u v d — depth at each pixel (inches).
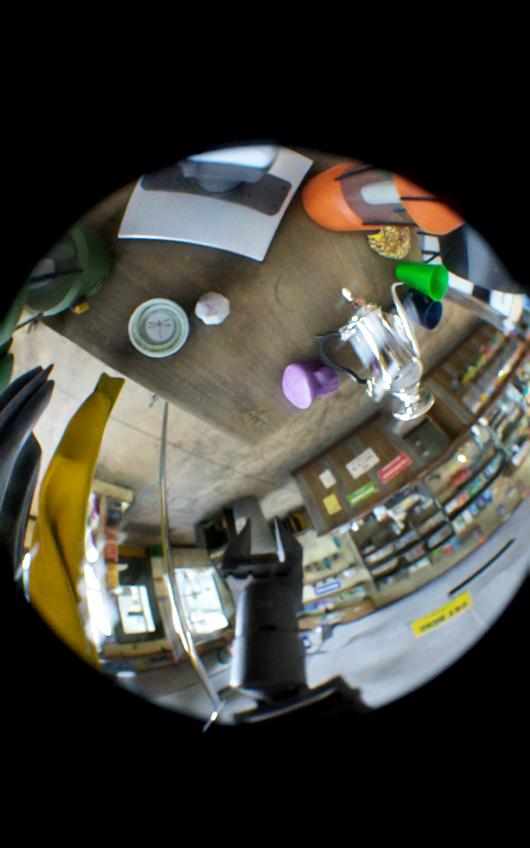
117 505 59.08
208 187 3.35
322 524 79.62
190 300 9.11
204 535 108.16
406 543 99.04
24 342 15.07
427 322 12.84
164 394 13.25
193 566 139.93
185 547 147.44
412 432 123.01
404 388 11.11
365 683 24.35
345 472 83.62
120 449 50.47
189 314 9.75
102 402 11.45
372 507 68.22
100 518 47.94
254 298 10.33
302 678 2.29
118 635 55.39
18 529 5.63
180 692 29.94
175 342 10.30
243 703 26.14
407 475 66.67
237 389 15.44
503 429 73.93
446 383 66.91
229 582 6.02
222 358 12.93
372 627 69.46
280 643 3.41
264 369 14.85
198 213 4.89
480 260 6.35
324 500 83.90
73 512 5.72
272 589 5.71
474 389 52.79
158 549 126.00
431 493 102.42
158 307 8.33
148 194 2.80
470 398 53.48
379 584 101.43
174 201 3.80
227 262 8.03
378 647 45.92
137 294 7.44
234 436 19.58
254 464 82.54
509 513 58.30
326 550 136.20
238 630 4.19
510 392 45.93
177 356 11.53
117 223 3.51
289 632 3.95
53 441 35.79
